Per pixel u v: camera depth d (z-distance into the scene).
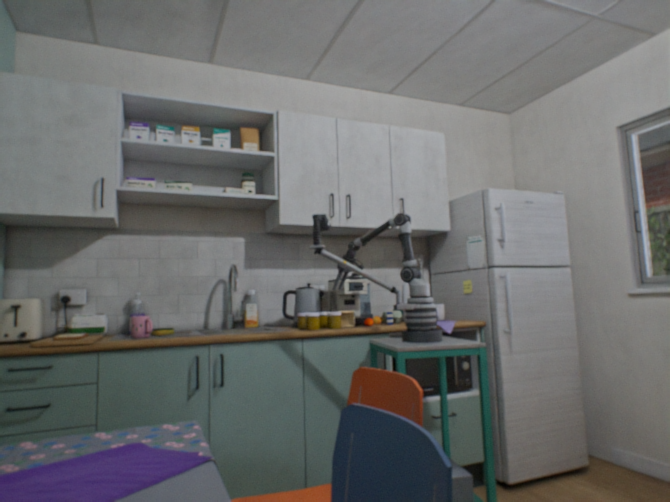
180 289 2.496
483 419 1.777
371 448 0.871
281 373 2.081
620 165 2.756
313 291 2.468
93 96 2.144
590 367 2.918
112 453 0.891
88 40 2.446
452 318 2.860
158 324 2.432
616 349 2.758
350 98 3.065
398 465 0.784
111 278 2.371
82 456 0.864
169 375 1.899
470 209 2.715
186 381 1.921
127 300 2.388
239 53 2.620
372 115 3.116
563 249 2.744
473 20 2.379
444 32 2.478
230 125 2.653
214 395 1.958
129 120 2.497
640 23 2.452
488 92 3.220
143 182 2.285
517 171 3.522
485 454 1.765
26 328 1.911
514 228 2.614
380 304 2.959
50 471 0.809
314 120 2.576
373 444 0.868
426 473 0.693
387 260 3.018
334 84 3.020
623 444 2.710
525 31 2.493
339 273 2.275
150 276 2.445
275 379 2.067
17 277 2.213
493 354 2.529
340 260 1.942
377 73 2.900
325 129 2.596
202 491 0.715
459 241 2.807
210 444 1.928
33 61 2.358
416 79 2.996
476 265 2.656
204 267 2.559
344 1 2.196
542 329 2.605
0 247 2.143
